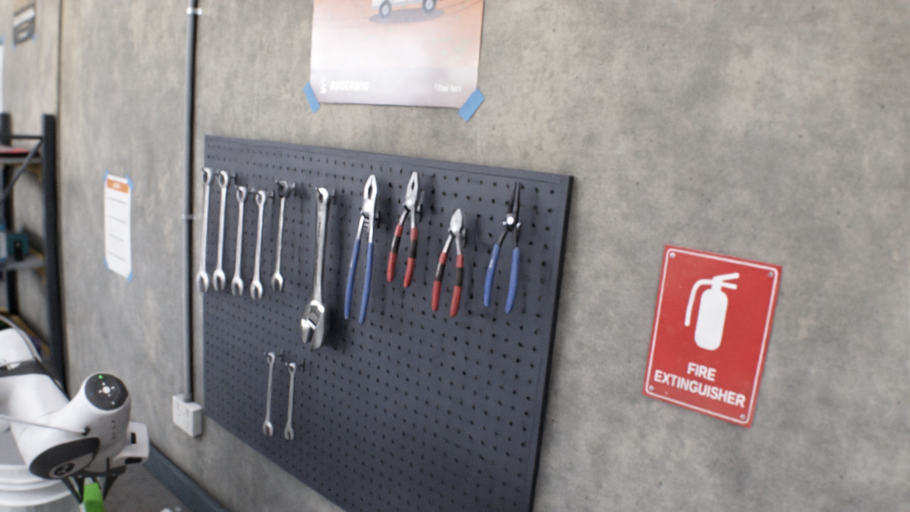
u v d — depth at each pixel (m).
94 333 1.952
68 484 1.027
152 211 1.569
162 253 1.552
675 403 0.726
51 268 2.110
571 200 0.794
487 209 0.858
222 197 1.239
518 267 0.792
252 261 1.248
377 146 1.012
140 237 1.633
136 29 1.553
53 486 1.100
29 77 2.237
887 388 0.574
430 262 0.936
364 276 1.035
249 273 1.260
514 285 0.790
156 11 1.471
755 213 0.650
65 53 1.934
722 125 0.664
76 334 2.081
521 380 0.849
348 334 1.077
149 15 1.497
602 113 0.755
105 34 1.693
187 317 1.466
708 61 0.665
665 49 0.696
